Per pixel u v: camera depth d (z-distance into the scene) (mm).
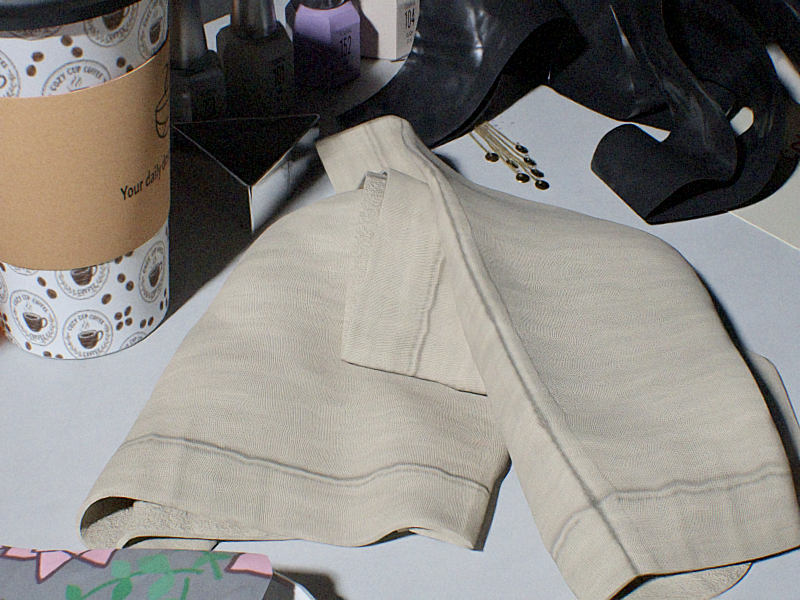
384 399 455
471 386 461
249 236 550
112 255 466
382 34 660
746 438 418
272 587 382
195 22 575
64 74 418
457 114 611
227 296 481
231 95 617
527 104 636
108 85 427
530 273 472
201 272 531
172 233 552
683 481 410
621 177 569
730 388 427
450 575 412
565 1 685
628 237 499
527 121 624
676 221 562
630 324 459
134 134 446
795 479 440
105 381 480
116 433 459
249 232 550
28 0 397
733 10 553
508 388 432
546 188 579
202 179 570
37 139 429
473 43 612
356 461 440
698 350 444
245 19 601
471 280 456
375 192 494
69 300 471
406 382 466
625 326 459
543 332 452
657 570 396
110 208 454
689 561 401
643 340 453
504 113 629
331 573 412
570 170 591
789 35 603
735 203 563
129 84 433
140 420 440
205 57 586
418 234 485
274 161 591
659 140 613
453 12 617
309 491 430
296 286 484
